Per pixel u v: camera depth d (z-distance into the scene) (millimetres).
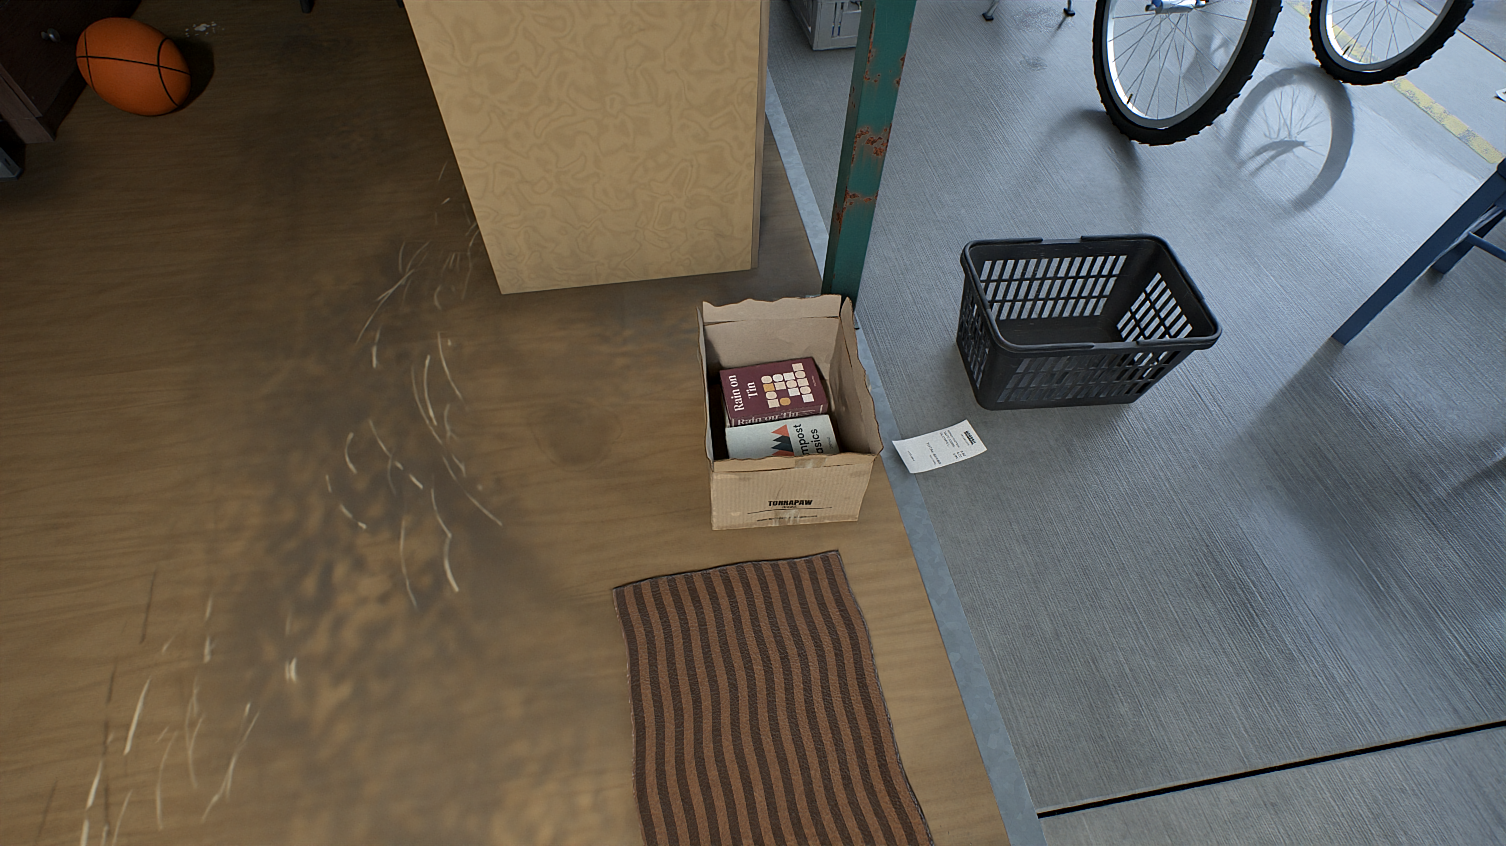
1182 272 1440
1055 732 1154
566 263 1653
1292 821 1088
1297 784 1118
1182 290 1436
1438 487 1441
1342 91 2304
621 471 1419
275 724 1134
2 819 1051
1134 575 1315
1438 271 1816
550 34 1254
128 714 1138
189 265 1725
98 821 1052
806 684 1182
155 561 1288
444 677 1182
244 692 1161
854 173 1344
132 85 1928
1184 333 1671
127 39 1900
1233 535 1368
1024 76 2313
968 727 1156
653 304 1686
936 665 1212
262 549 1306
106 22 1904
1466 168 2076
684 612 1249
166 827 1050
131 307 1642
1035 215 1908
